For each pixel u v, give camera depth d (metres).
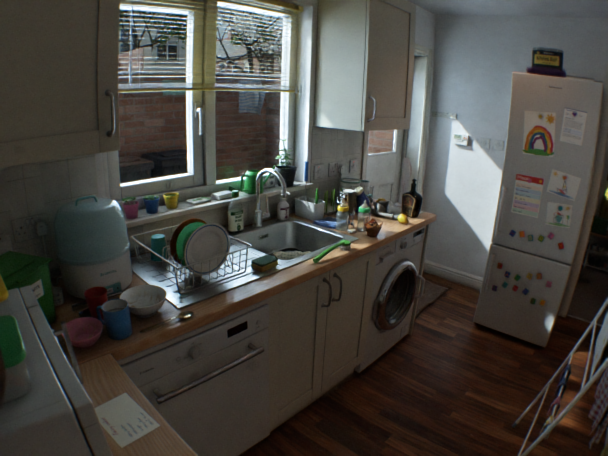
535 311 2.370
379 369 2.296
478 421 1.815
